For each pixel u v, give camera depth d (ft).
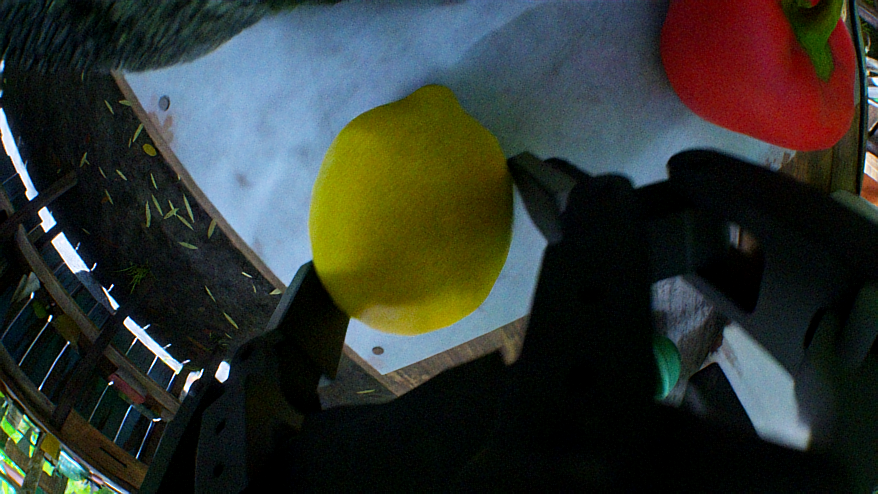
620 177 0.168
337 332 0.306
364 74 0.330
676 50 0.233
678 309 0.583
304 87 0.330
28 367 1.675
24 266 1.790
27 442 1.015
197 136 0.343
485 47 0.320
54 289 2.024
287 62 0.311
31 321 1.987
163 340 4.282
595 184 0.166
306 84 0.329
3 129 1.547
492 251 0.264
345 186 0.234
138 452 2.972
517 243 0.463
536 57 0.326
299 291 0.277
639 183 0.418
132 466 1.988
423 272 0.240
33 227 2.340
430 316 0.266
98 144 2.425
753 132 0.209
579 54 0.323
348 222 0.234
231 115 0.336
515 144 0.385
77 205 2.781
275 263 0.459
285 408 0.167
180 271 3.539
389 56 0.321
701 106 0.251
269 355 0.206
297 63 0.314
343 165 0.239
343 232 0.238
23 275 1.830
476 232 0.246
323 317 0.295
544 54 0.324
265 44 0.295
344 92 0.339
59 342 2.428
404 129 0.233
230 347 4.354
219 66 0.299
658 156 0.395
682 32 0.211
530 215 0.314
